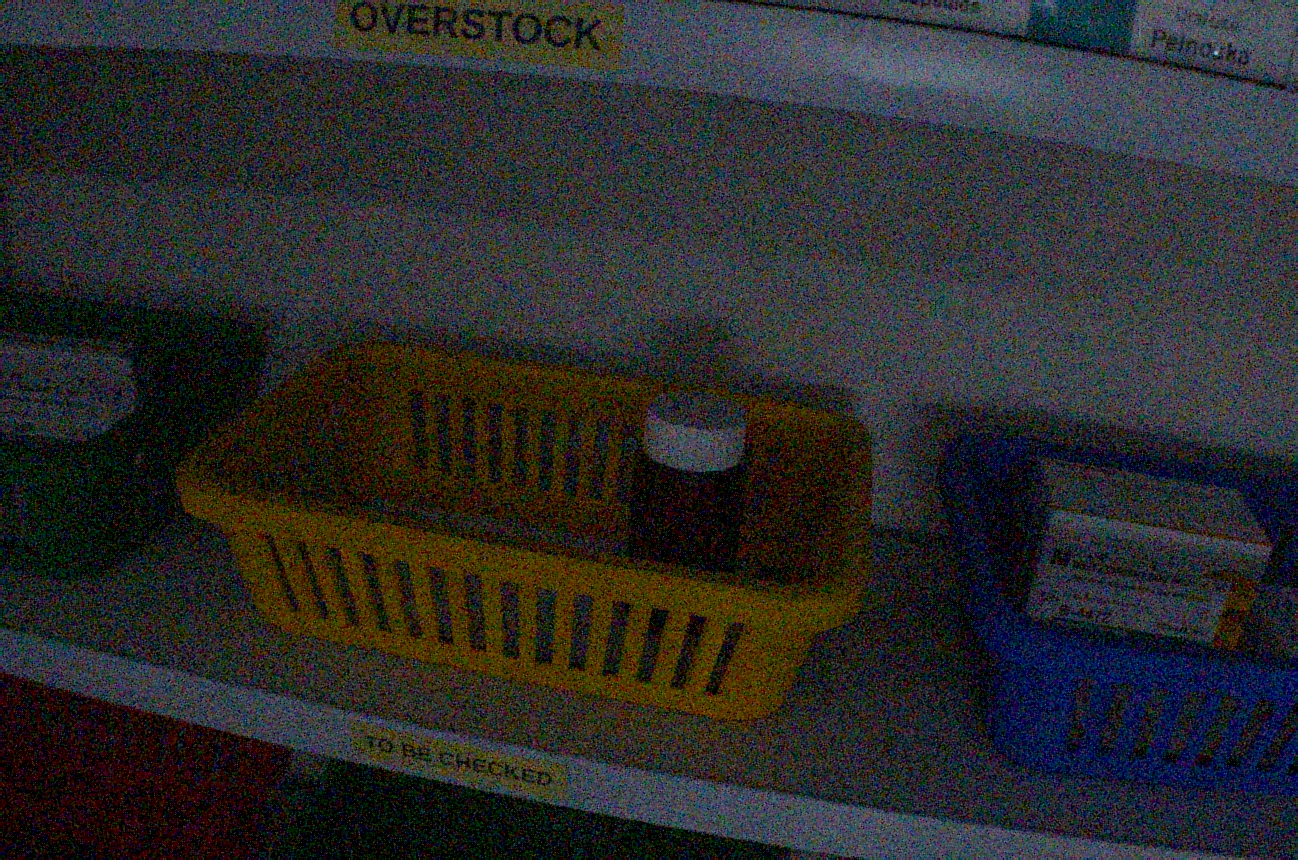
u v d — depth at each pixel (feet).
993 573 1.297
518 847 2.144
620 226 1.776
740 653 1.303
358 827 2.258
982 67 0.917
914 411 1.821
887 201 1.691
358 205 1.831
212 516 1.305
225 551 1.627
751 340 1.818
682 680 1.433
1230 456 1.759
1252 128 0.895
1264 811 1.286
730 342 1.825
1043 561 1.477
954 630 1.627
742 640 1.293
